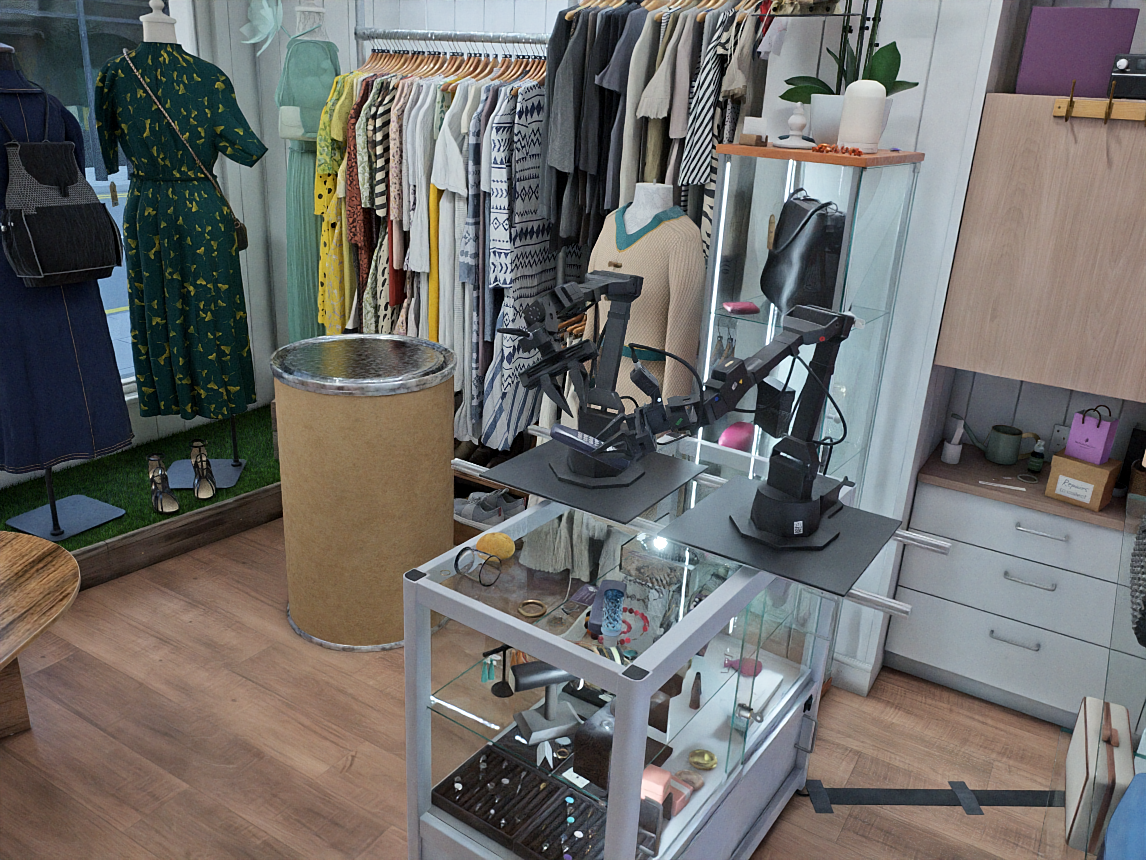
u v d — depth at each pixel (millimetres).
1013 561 2683
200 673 2823
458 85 3035
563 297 1736
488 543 1737
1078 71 2280
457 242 3149
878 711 2824
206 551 3529
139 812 2289
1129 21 2210
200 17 3929
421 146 3091
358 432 2713
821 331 1680
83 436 3162
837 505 1971
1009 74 2536
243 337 3628
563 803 1863
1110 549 2538
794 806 2427
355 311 3497
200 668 2846
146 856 2164
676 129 2632
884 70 2227
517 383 3344
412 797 1827
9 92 2807
